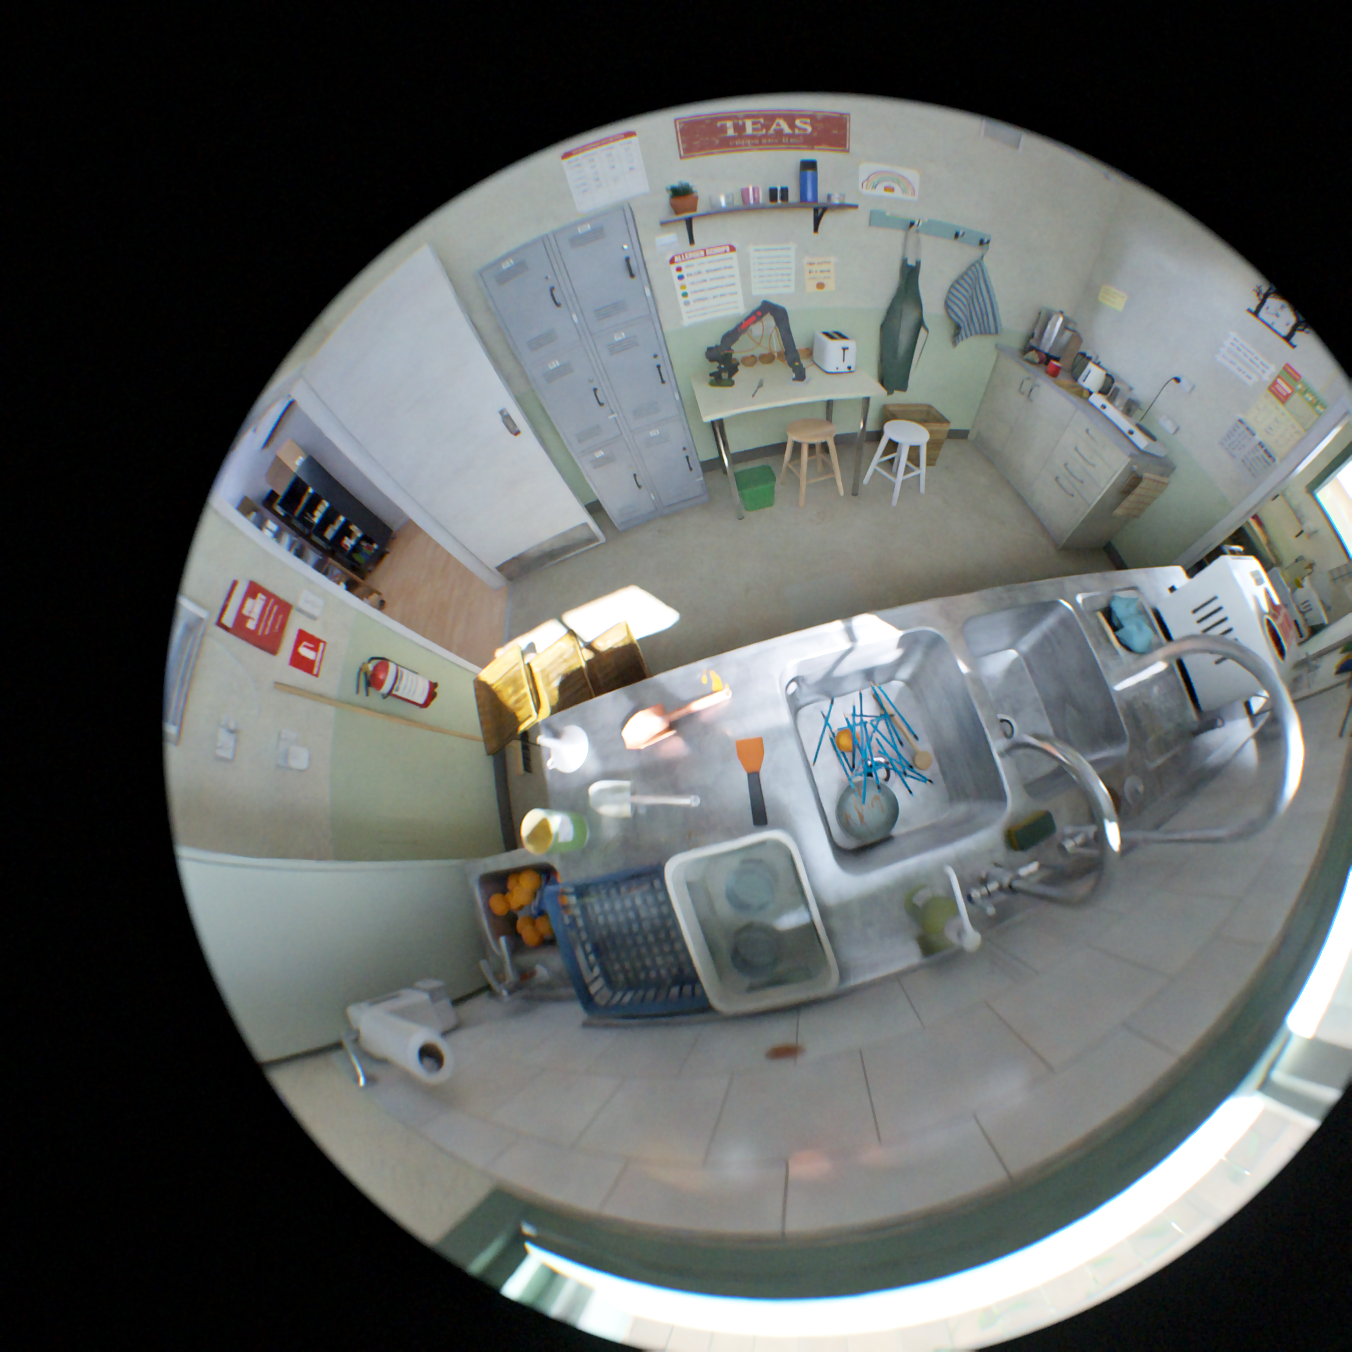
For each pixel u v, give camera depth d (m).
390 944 0.338
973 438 2.046
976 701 0.646
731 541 1.796
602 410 1.049
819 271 0.755
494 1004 0.467
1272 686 0.157
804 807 0.605
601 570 1.777
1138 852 0.453
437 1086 0.138
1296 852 0.143
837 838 0.845
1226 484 0.714
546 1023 0.413
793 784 0.614
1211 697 0.582
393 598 1.886
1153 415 0.896
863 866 0.645
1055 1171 0.066
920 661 0.802
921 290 0.872
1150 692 0.659
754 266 0.682
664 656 1.642
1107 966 0.251
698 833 0.595
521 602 1.752
